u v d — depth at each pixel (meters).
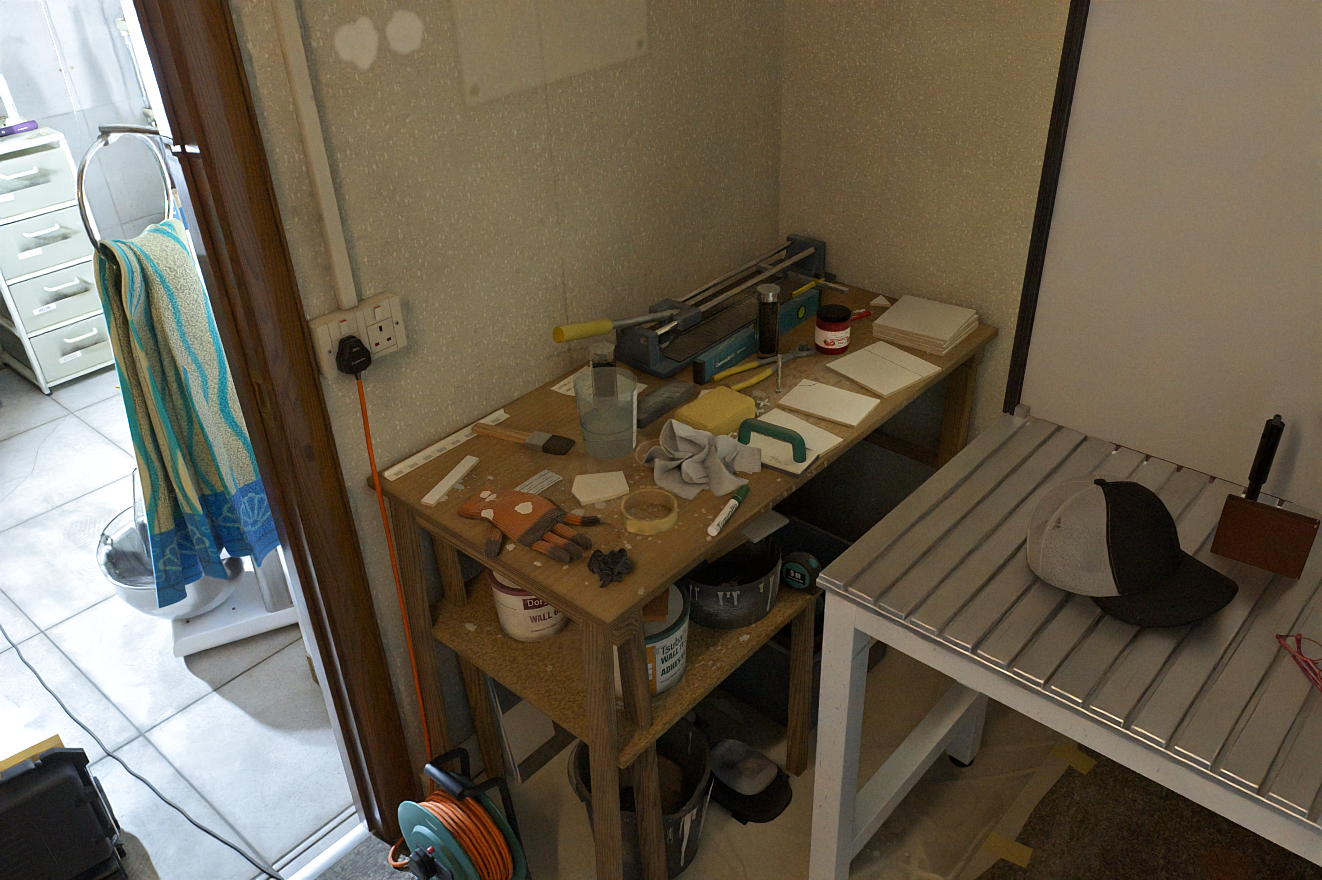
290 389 1.577
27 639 2.646
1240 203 1.447
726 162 2.191
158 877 2.061
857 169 2.208
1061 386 1.740
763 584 1.809
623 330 1.988
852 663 1.531
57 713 2.433
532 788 2.197
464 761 1.914
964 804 2.126
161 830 2.152
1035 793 2.143
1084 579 1.386
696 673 1.761
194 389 1.674
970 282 2.144
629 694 1.638
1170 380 1.615
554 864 2.044
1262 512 1.414
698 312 2.033
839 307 2.033
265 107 1.418
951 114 2.019
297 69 1.416
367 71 1.512
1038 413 1.790
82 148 3.871
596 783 1.661
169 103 1.362
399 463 1.763
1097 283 1.626
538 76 1.745
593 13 1.788
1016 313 2.105
